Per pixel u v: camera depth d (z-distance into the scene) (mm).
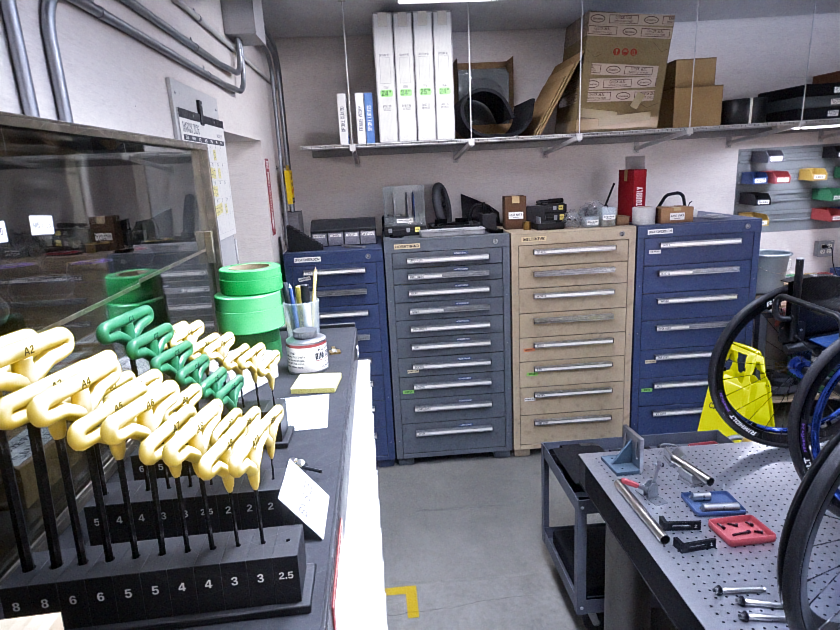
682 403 3950
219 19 2543
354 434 1070
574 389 3858
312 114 4061
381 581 1393
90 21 1348
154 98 1704
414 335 3700
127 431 480
